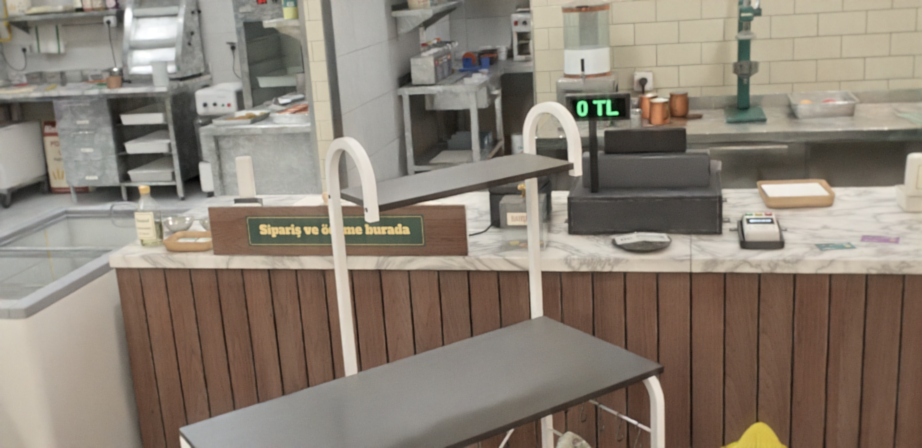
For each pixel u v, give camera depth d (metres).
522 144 7.115
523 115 7.556
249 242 2.668
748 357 2.422
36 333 2.556
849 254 2.314
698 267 2.374
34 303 2.548
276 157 5.374
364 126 5.542
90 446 2.784
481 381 2.015
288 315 2.711
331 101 5.004
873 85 4.361
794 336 2.381
